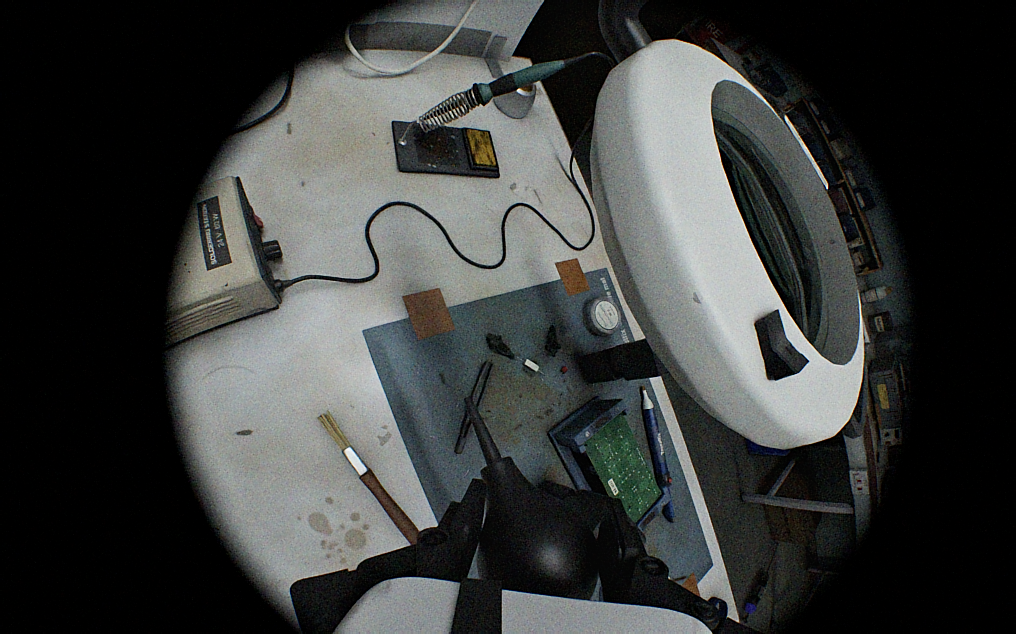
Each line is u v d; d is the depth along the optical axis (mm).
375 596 75
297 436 314
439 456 379
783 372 87
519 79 358
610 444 435
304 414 322
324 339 345
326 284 355
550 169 556
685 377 99
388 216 404
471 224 461
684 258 84
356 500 330
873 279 1570
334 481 323
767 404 93
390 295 389
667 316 92
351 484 331
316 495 312
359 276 375
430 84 471
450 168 451
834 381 112
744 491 1945
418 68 466
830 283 166
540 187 537
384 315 381
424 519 359
